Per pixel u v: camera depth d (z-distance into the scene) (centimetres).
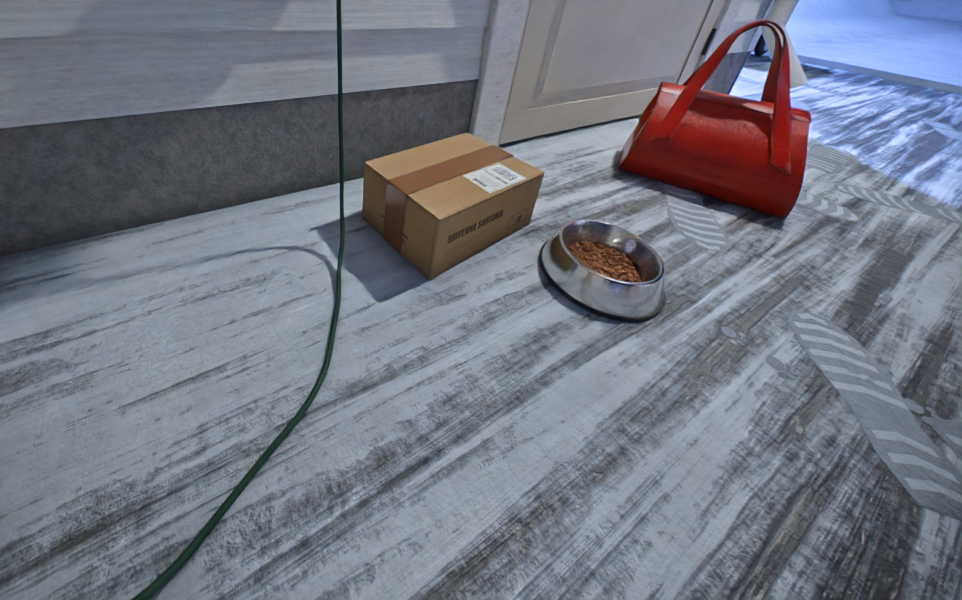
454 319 53.7
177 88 58.8
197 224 66.8
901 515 37.6
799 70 138.3
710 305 59.8
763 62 245.1
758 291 63.3
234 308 52.4
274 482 36.0
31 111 51.2
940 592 33.0
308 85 68.9
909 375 51.6
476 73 87.4
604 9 99.6
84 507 33.4
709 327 56.0
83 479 35.1
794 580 32.9
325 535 33.1
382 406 42.7
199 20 56.1
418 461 38.4
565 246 60.9
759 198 82.3
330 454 38.3
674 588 31.9
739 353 52.5
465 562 32.3
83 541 31.6
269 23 60.9
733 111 86.5
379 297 56.0
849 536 35.9
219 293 54.4
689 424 43.6
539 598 30.8
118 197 61.5
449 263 61.1
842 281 67.1
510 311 55.7
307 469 37.1
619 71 115.7
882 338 56.7
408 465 38.0
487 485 37.1
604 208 81.5
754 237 76.6
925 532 36.6
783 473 40.0
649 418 43.9
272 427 40.0
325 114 73.2
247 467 36.8
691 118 88.1
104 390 41.9
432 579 31.2
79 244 60.5
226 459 37.3
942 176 110.2
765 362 51.6
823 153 118.1
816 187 97.8
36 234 58.1
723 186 84.9
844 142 128.3
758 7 142.6
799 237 77.8
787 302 61.6
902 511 37.9
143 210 64.4
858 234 80.5
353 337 50.0
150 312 50.8
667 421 43.7
